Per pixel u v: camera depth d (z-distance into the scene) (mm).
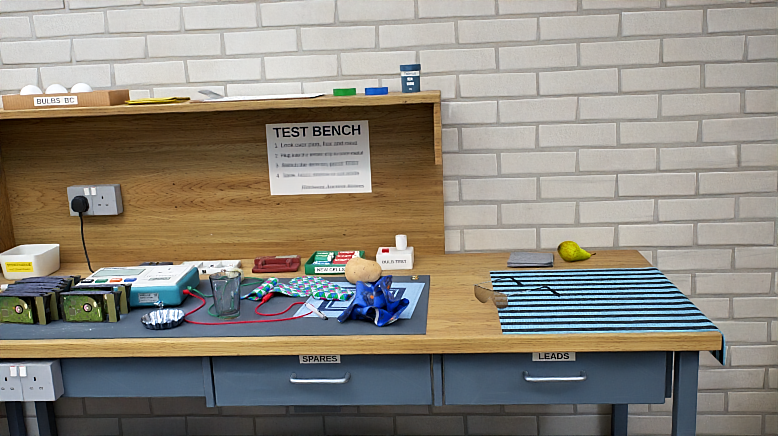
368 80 2160
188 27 2166
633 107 2120
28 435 2489
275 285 1905
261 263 2109
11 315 1759
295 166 2205
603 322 1605
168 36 2178
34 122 2238
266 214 2243
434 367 1630
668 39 2074
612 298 1758
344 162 2191
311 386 1661
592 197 2182
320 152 2190
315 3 2125
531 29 2096
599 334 1547
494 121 2156
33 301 1751
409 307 1755
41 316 1741
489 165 2185
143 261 2305
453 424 2366
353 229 2232
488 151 2179
